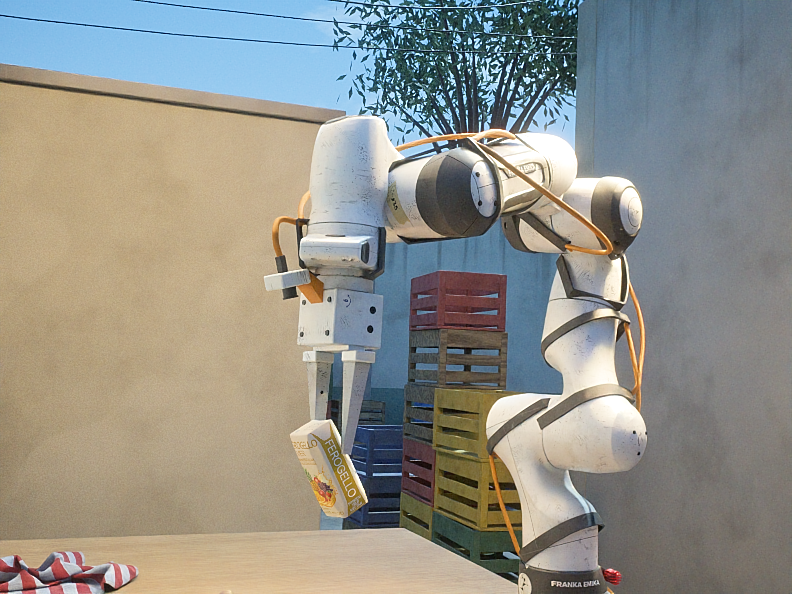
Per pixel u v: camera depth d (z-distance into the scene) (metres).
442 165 0.966
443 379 4.389
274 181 3.038
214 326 2.941
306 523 3.006
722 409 3.820
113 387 2.823
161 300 2.889
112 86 2.857
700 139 4.072
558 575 1.265
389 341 9.966
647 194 4.430
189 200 2.938
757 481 3.600
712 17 4.047
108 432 2.810
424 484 4.854
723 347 3.839
